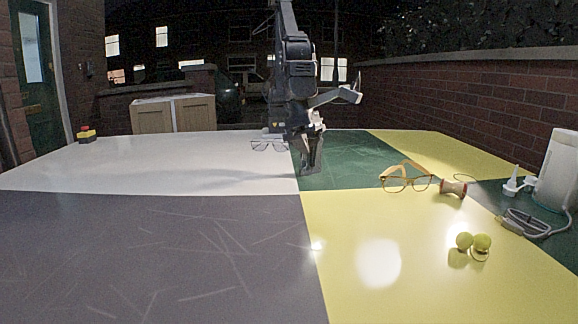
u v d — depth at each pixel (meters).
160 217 0.386
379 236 0.345
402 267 0.277
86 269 0.244
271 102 0.882
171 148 0.796
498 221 0.342
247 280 0.266
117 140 0.932
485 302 0.201
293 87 0.456
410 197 0.460
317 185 0.523
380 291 0.244
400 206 0.428
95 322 0.177
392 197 0.463
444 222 0.366
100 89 2.311
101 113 2.350
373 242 0.332
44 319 0.162
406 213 0.403
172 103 2.001
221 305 0.227
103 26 2.186
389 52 2.878
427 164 0.647
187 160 0.675
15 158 0.682
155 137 0.962
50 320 0.163
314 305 0.231
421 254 0.297
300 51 0.501
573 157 0.306
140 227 0.352
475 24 1.385
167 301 0.223
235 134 0.984
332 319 0.213
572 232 0.280
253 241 0.339
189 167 0.621
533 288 0.200
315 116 0.539
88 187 0.479
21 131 0.762
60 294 0.197
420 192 0.480
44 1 1.398
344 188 0.507
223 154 0.729
